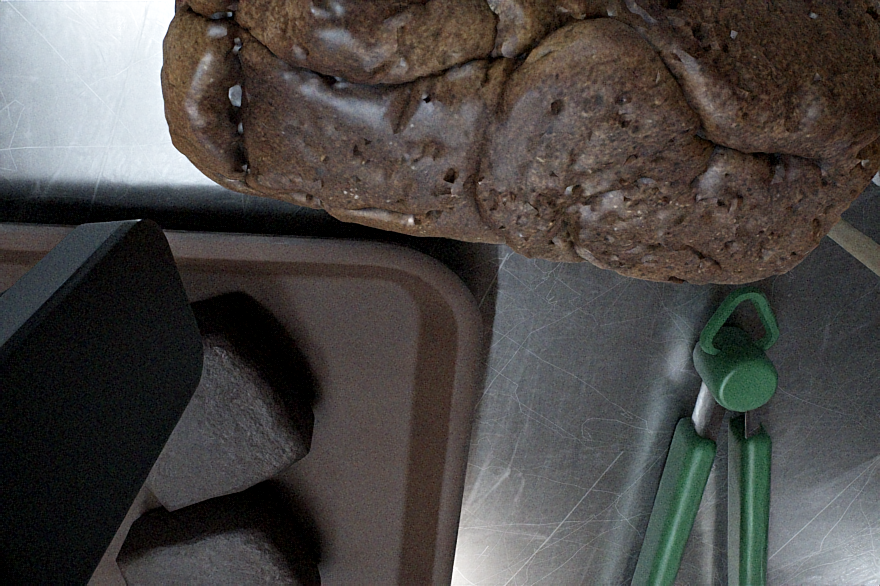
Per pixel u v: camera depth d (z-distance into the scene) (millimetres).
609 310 295
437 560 327
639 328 301
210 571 301
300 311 279
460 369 277
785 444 339
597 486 343
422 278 257
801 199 161
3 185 250
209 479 278
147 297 79
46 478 61
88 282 68
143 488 315
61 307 64
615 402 319
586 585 376
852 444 343
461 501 311
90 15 226
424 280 258
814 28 152
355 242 248
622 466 338
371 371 295
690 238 172
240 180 173
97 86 237
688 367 313
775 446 340
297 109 150
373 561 349
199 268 262
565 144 151
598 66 139
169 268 84
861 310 306
